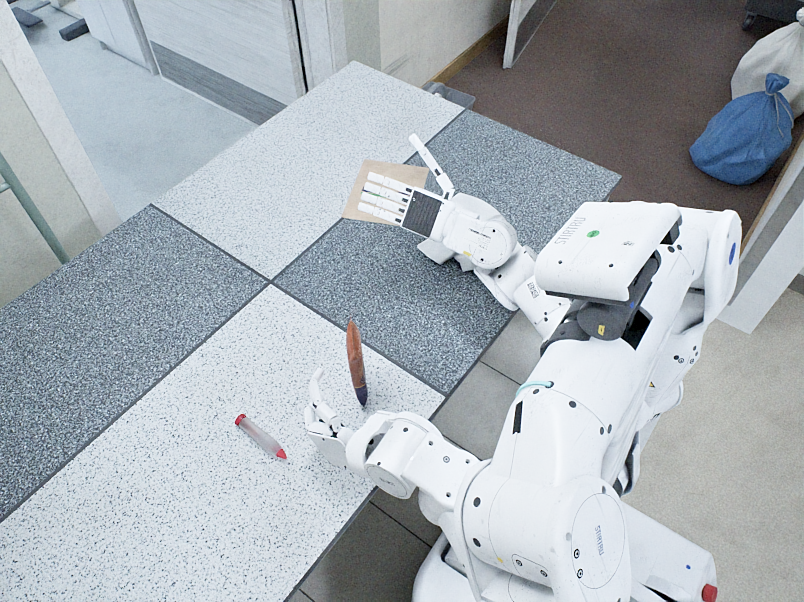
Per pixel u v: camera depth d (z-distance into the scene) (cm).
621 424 64.0
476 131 162.6
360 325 125.0
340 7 222.4
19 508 103.0
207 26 263.0
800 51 269.3
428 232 113.2
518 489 58.0
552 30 343.2
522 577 62.1
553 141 284.5
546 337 104.5
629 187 265.2
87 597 94.5
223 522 101.2
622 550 57.1
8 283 167.8
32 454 108.8
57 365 119.9
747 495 183.5
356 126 164.4
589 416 58.9
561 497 54.0
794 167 214.6
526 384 63.2
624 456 93.6
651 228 57.0
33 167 158.0
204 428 111.5
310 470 106.5
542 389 61.1
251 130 291.8
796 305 226.0
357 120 166.0
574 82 312.8
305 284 131.6
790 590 167.6
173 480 105.6
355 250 137.4
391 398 114.8
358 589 168.9
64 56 332.4
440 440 83.6
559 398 59.7
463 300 128.5
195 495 104.0
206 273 133.8
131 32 301.1
